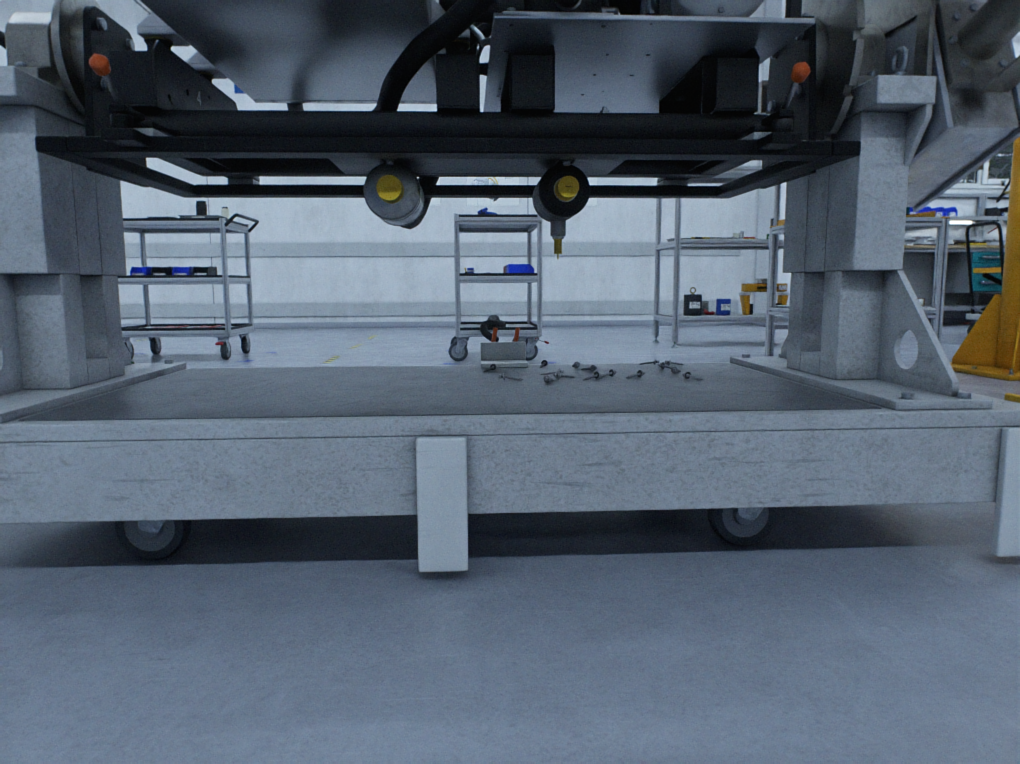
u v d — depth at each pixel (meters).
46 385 1.396
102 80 1.373
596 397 1.359
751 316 5.589
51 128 1.344
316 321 8.416
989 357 4.028
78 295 1.433
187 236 8.214
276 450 1.151
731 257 8.584
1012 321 3.854
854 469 1.208
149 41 1.313
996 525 1.225
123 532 1.268
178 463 1.145
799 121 1.455
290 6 1.173
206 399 1.357
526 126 1.281
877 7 1.497
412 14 1.212
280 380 1.628
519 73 1.254
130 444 1.137
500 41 1.257
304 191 1.727
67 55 1.340
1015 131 1.327
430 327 8.494
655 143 1.209
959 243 8.054
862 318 1.468
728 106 1.281
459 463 1.151
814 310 1.623
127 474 1.143
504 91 1.561
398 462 1.164
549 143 1.200
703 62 1.346
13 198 1.306
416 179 1.419
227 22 1.242
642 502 1.195
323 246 8.291
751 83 1.278
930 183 1.519
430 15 1.286
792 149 1.223
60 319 1.382
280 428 1.147
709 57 1.346
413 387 1.505
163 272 4.720
